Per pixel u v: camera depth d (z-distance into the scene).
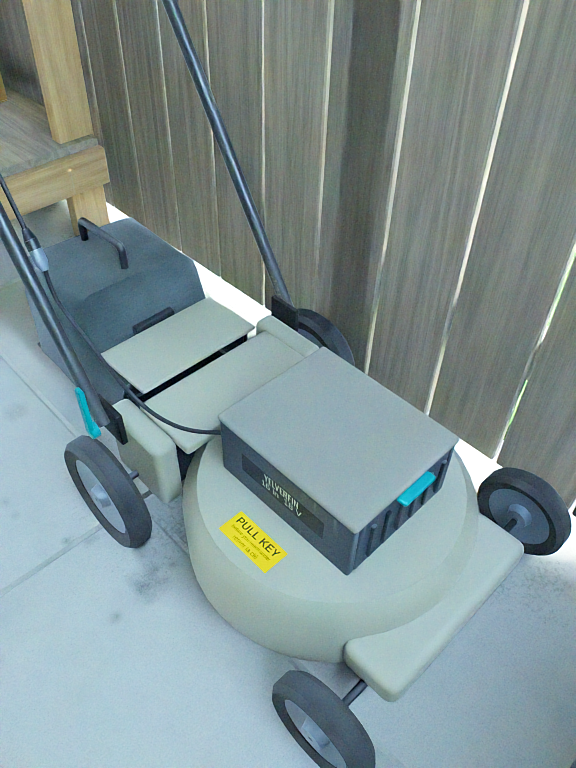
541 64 0.719
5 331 1.391
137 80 1.328
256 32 1.017
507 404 1.014
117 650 0.899
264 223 1.263
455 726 0.833
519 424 1.015
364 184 1.011
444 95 0.831
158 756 0.801
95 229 1.085
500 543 0.897
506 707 0.850
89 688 0.860
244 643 0.911
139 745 0.810
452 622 0.815
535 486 0.932
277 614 0.791
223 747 0.811
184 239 1.504
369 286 1.118
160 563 0.999
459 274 0.962
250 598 0.802
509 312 0.925
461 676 0.880
